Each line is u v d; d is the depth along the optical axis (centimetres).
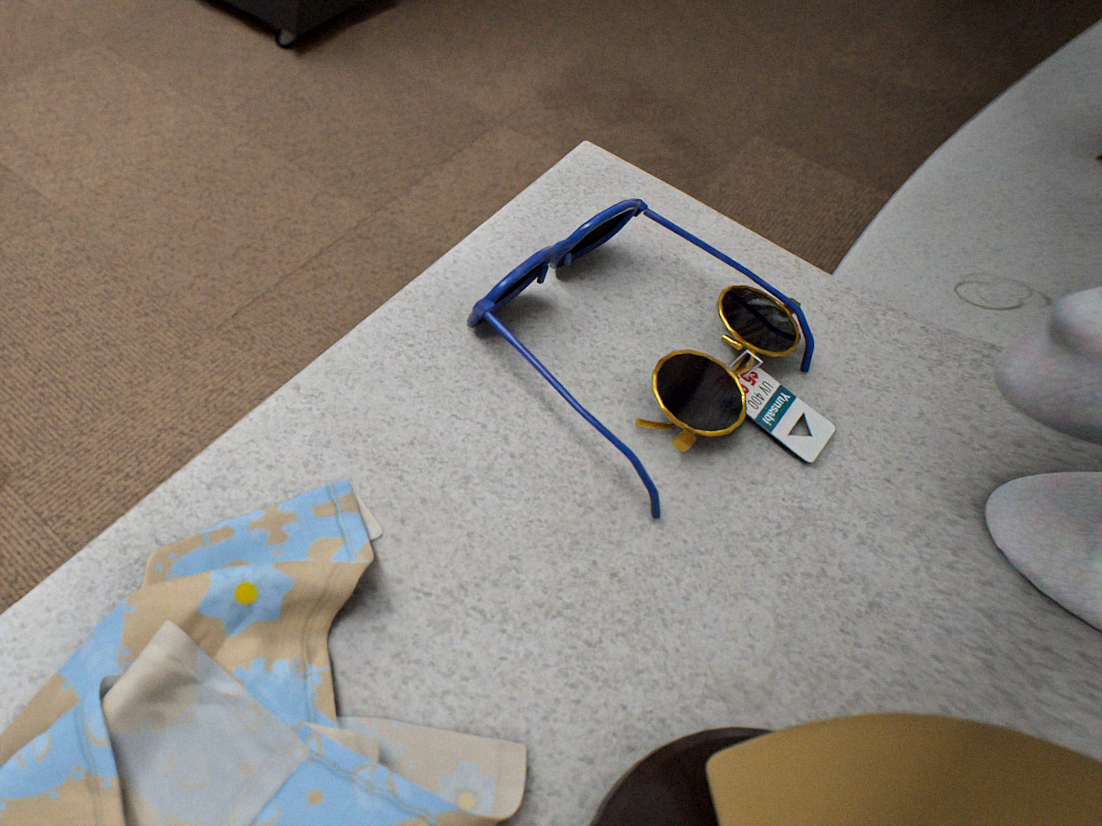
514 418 40.6
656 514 36.7
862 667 33.0
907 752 24.3
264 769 29.6
